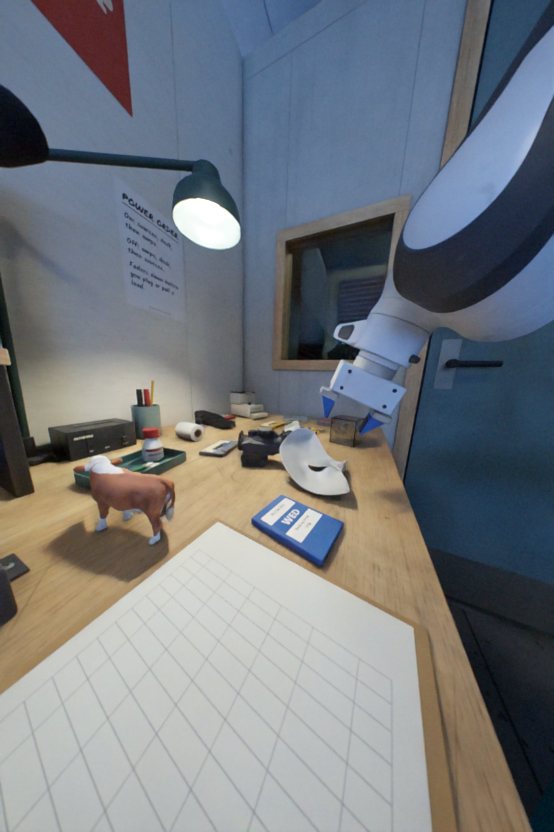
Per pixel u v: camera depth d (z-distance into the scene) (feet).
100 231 1.622
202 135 2.375
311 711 0.358
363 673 0.408
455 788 0.302
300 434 1.459
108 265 1.695
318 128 2.587
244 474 1.258
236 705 0.362
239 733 0.333
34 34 1.229
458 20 1.971
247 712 0.354
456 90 2.029
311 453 1.427
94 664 0.405
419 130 2.214
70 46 1.365
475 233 0.402
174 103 2.038
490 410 2.377
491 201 0.378
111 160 1.097
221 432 2.187
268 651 0.435
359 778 0.299
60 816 0.266
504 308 0.534
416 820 0.272
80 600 0.530
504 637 2.532
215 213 1.255
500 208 0.374
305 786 0.292
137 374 2.012
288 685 0.388
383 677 0.403
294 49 2.546
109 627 0.465
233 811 0.273
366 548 0.733
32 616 0.491
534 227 0.369
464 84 2.001
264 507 0.897
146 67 1.781
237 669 0.406
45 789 0.283
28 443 1.272
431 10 2.030
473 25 1.915
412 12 2.085
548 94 0.346
